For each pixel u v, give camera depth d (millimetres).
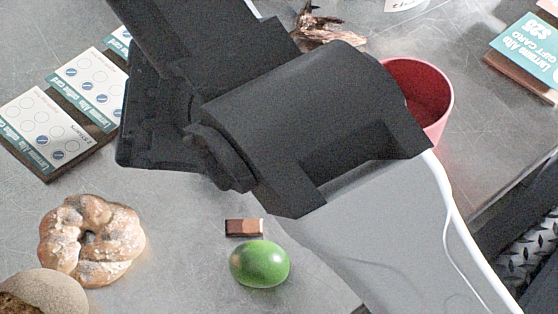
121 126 628
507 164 990
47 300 874
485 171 987
